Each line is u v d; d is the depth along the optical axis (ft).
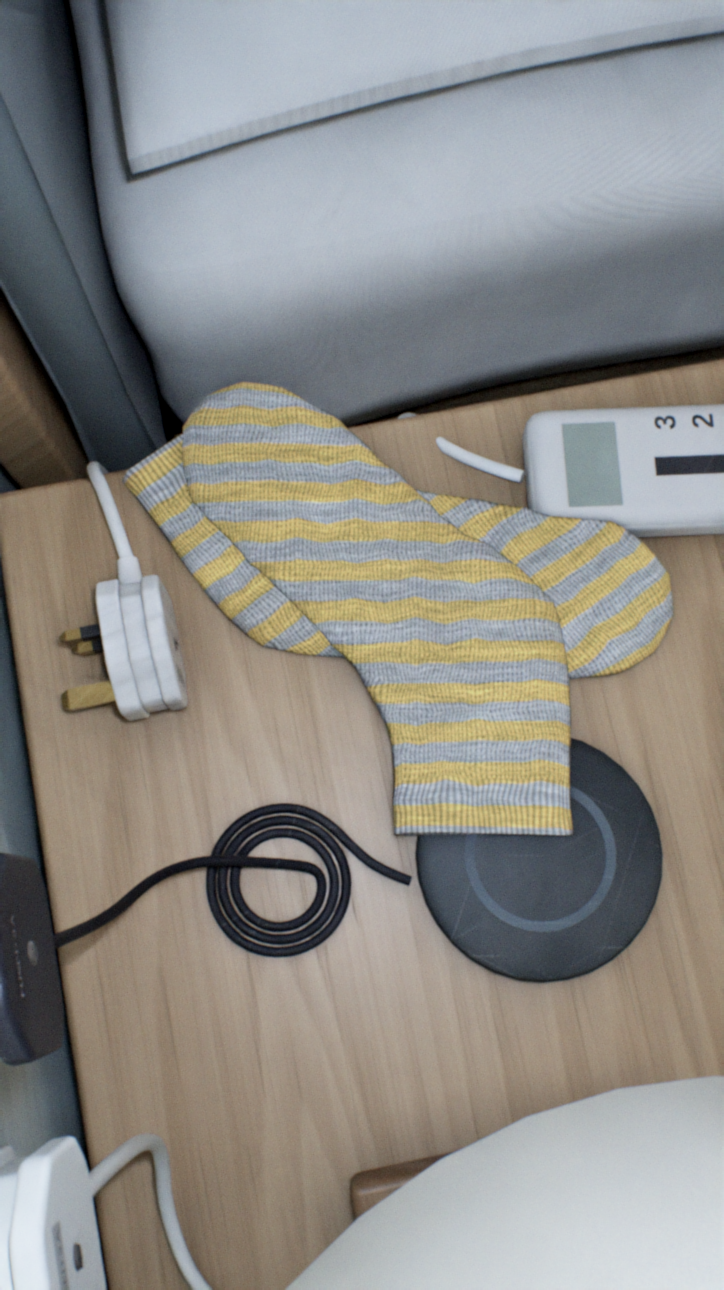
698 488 1.642
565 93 1.776
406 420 1.747
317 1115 1.544
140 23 1.529
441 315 2.033
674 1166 0.606
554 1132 0.708
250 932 1.580
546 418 1.665
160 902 1.600
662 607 1.653
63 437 1.949
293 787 1.633
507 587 1.633
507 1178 0.668
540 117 1.771
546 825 1.565
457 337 2.151
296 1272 1.504
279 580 1.647
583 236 1.849
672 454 1.653
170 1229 1.477
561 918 1.567
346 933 1.592
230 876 1.598
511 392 2.565
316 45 1.513
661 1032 1.567
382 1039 1.564
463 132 1.765
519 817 1.564
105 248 1.891
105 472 1.809
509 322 2.147
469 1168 0.709
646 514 1.637
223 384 2.072
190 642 1.675
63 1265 0.833
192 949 1.587
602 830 1.590
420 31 1.524
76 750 1.643
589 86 1.779
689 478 1.645
